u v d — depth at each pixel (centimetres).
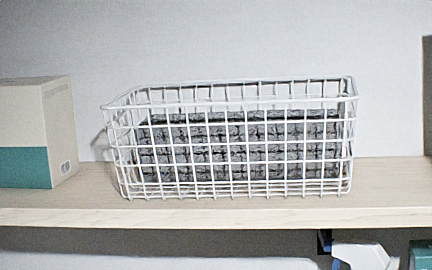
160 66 99.5
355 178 86.3
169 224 79.6
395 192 79.4
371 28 92.7
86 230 107.6
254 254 103.2
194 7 96.6
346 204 76.6
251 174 84.3
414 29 91.6
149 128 85.9
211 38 97.2
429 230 97.4
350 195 79.6
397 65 93.2
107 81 101.4
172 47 98.5
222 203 80.1
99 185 90.9
